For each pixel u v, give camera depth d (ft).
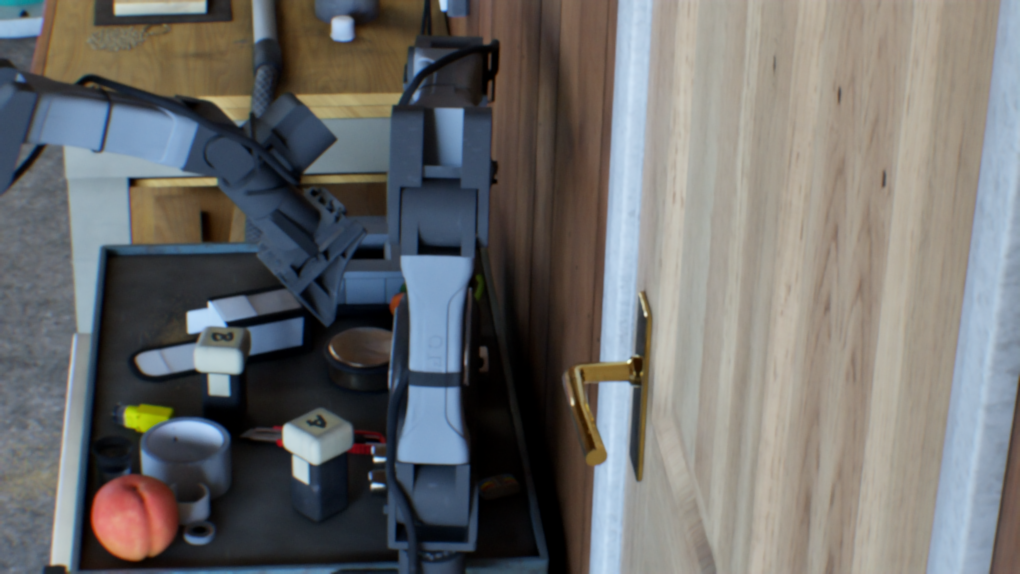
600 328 6.970
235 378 8.241
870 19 3.891
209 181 11.810
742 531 4.987
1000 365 3.086
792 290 4.594
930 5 3.578
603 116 6.818
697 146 5.461
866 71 3.927
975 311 3.126
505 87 9.470
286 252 8.244
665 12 5.763
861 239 3.989
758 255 4.764
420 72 7.427
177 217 14.667
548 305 8.225
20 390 14.515
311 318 9.071
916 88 3.657
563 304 7.821
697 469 5.559
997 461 3.157
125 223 11.712
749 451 4.897
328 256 8.247
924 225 3.556
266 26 11.789
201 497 7.917
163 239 14.407
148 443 7.996
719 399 5.282
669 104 5.739
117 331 8.906
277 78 11.392
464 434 7.315
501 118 9.670
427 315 7.210
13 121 7.394
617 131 6.222
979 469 3.158
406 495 7.308
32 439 14.043
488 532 7.898
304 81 11.527
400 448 7.300
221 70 11.597
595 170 6.981
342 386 8.622
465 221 7.149
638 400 6.215
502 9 9.541
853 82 4.015
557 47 7.816
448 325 7.225
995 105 3.026
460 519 7.354
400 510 7.323
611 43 6.621
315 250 8.215
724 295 5.186
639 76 6.076
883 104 3.825
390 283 9.022
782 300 4.616
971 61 3.297
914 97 3.667
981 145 3.262
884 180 3.832
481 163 7.153
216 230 14.811
